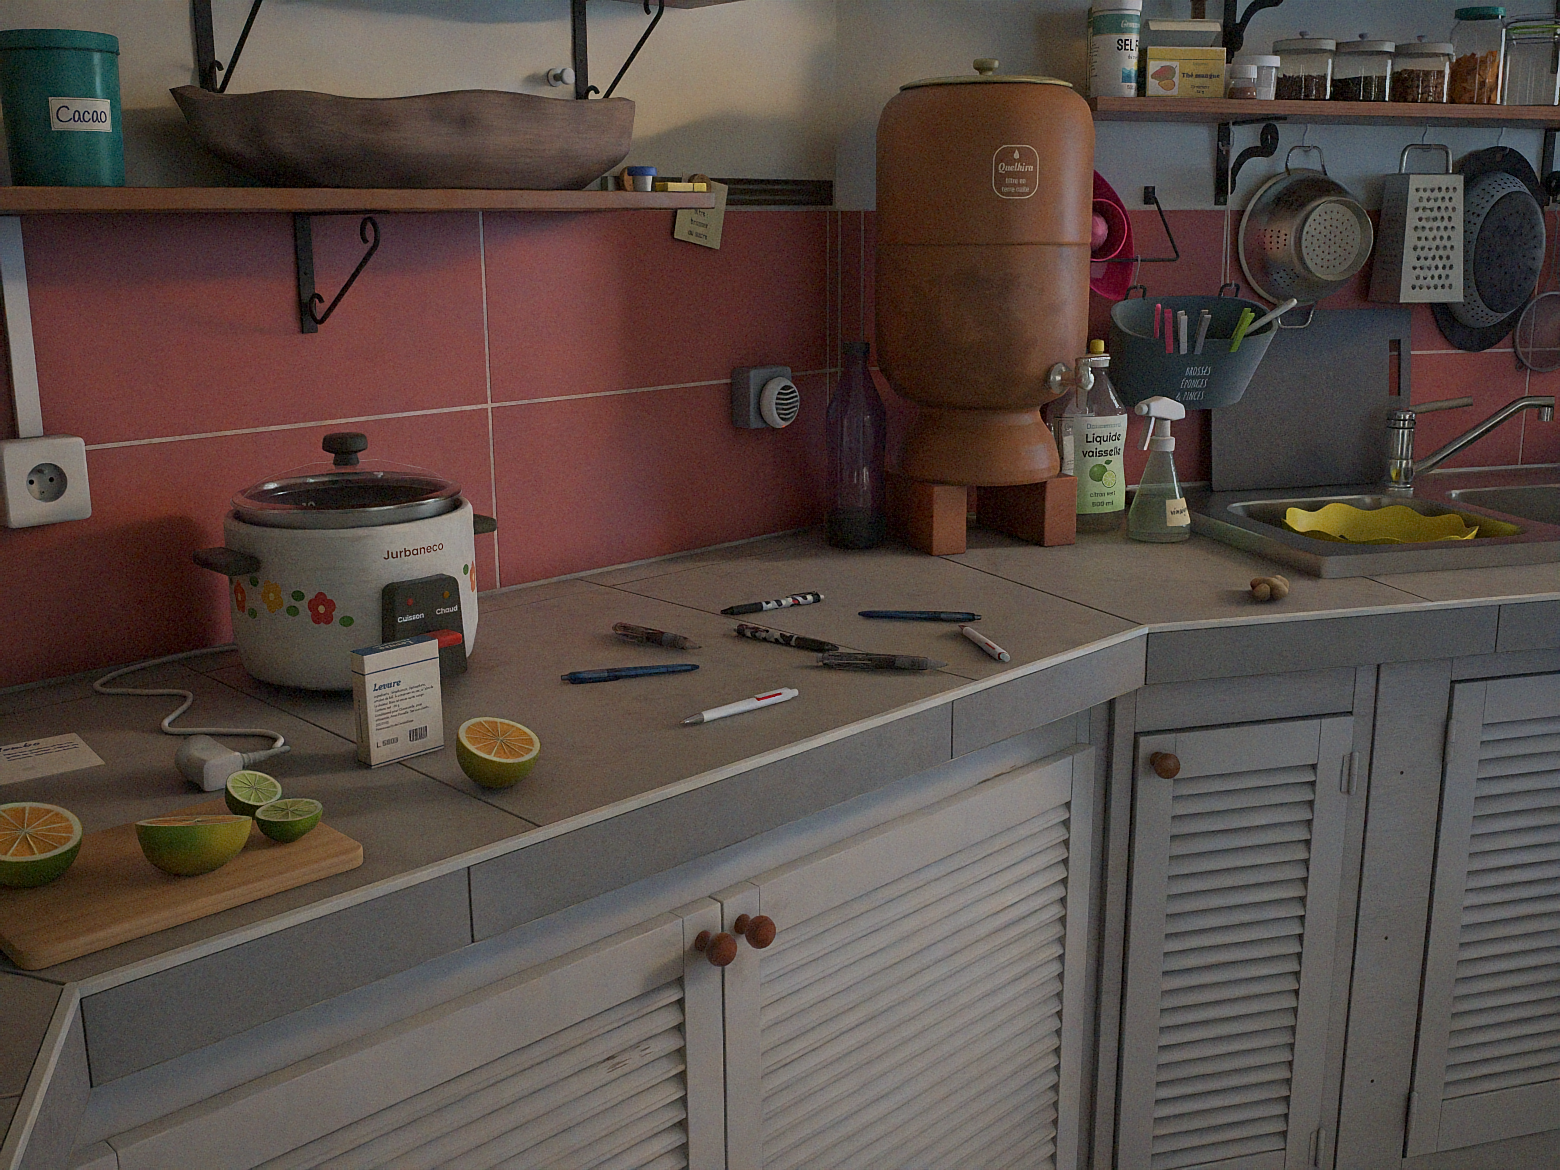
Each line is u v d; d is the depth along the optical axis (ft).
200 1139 3.495
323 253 5.532
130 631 5.247
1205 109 7.066
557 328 6.312
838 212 7.369
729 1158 4.803
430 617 4.827
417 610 4.789
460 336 5.991
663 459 6.828
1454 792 6.478
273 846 3.610
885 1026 5.289
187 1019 3.211
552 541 6.464
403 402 5.859
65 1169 2.809
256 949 3.301
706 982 4.604
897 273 6.735
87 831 3.823
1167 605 6.009
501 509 6.256
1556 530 7.012
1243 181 7.904
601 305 6.453
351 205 4.837
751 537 7.290
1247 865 6.296
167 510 5.273
